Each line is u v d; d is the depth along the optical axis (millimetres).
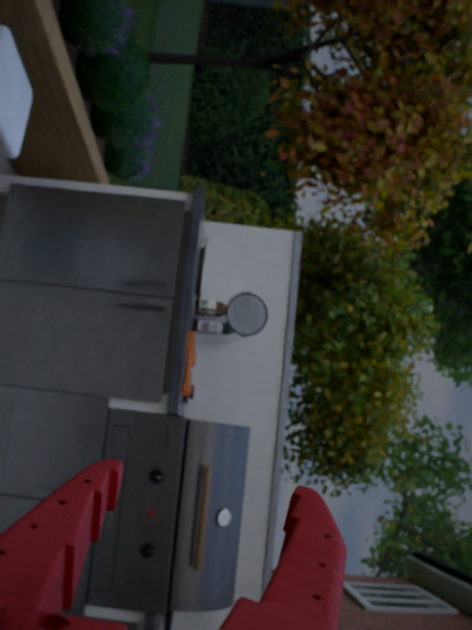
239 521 2737
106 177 3226
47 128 2574
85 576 2449
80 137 2633
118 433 2567
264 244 3416
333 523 143
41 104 2381
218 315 3240
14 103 1909
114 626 88
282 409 3242
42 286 2662
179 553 2530
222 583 2602
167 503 2519
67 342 2623
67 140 2669
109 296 2670
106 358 2620
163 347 2642
